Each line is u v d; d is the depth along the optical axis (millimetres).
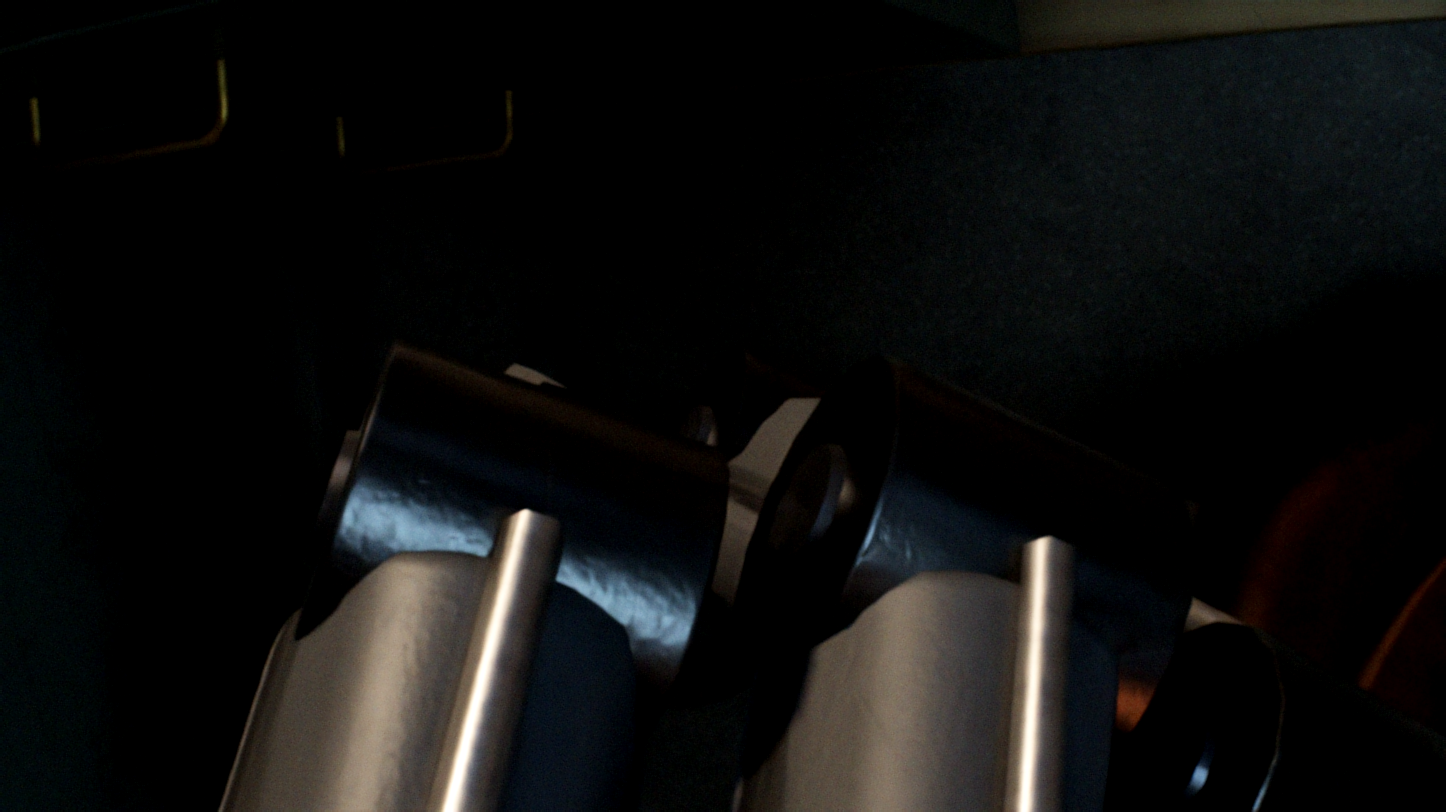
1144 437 1148
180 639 1324
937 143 1179
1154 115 1127
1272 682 73
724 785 1274
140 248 1306
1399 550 704
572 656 62
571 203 1275
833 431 75
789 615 71
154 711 1306
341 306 1349
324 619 63
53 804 1195
